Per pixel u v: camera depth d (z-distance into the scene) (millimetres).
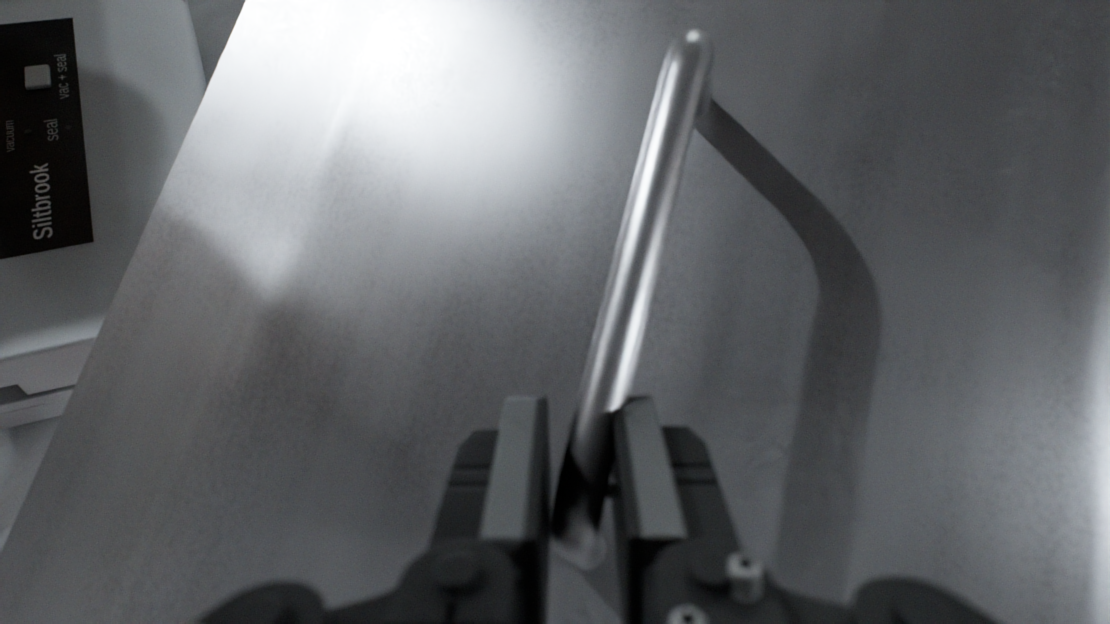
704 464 98
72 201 411
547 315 148
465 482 96
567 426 141
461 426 144
